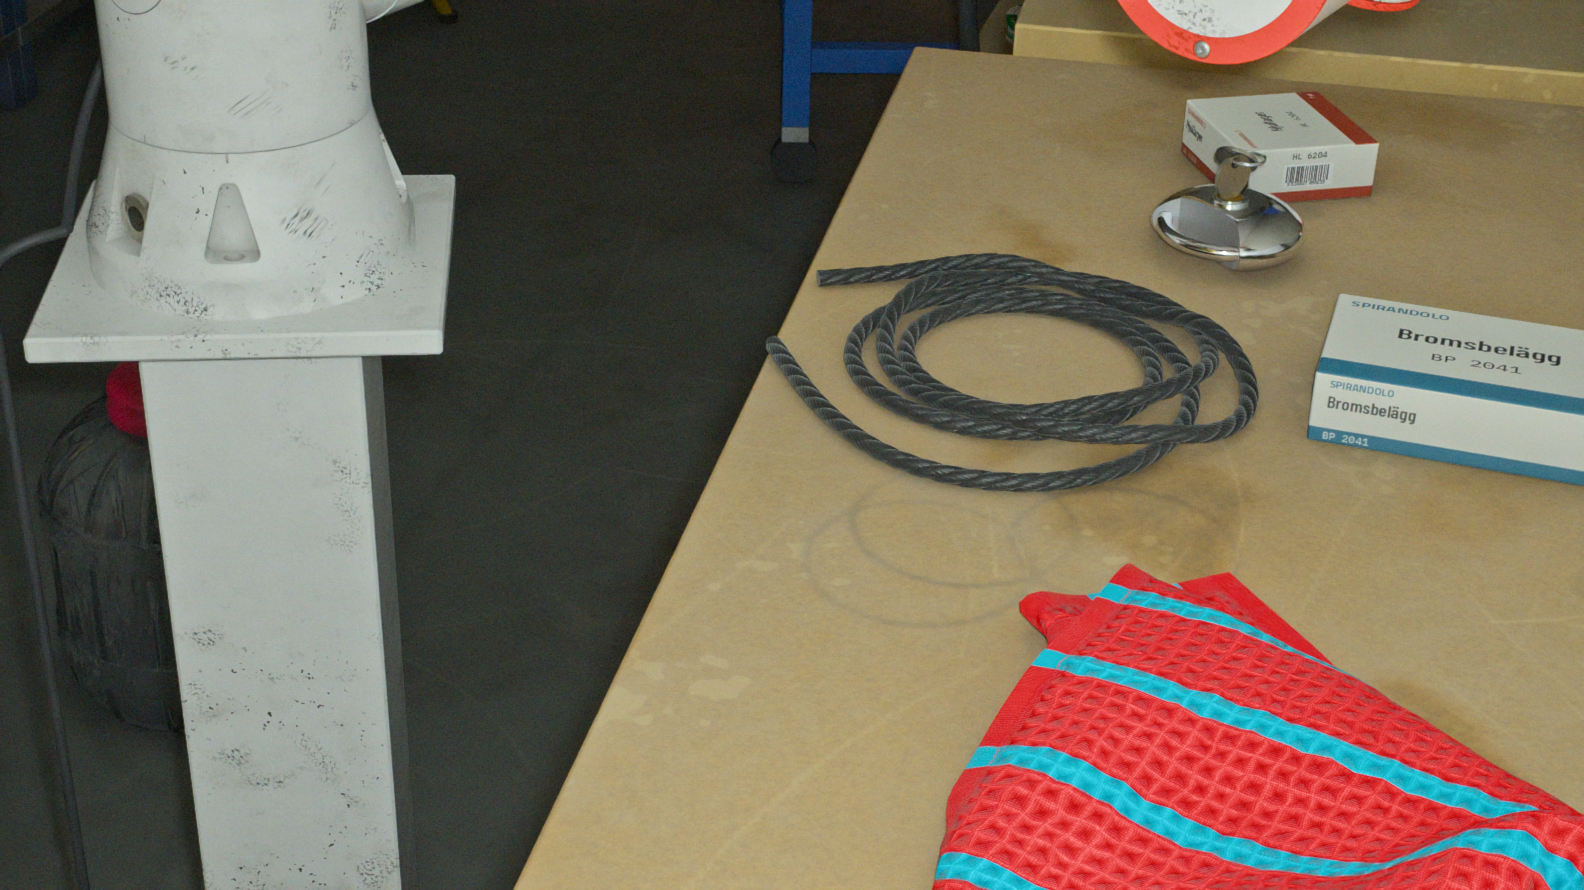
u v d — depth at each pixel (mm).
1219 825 673
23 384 2830
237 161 1011
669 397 2839
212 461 1090
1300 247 1038
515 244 3220
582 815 694
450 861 2068
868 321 973
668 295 3090
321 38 1007
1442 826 665
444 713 2261
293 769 1178
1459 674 769
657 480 2663
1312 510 860
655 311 3047
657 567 2501
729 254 3208
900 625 787
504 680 2312
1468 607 805
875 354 963
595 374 2888
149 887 2028
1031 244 1063
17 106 3616
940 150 1160
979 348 970
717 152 3530
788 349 965
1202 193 1053
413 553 2514
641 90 3752
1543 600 810
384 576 1168
